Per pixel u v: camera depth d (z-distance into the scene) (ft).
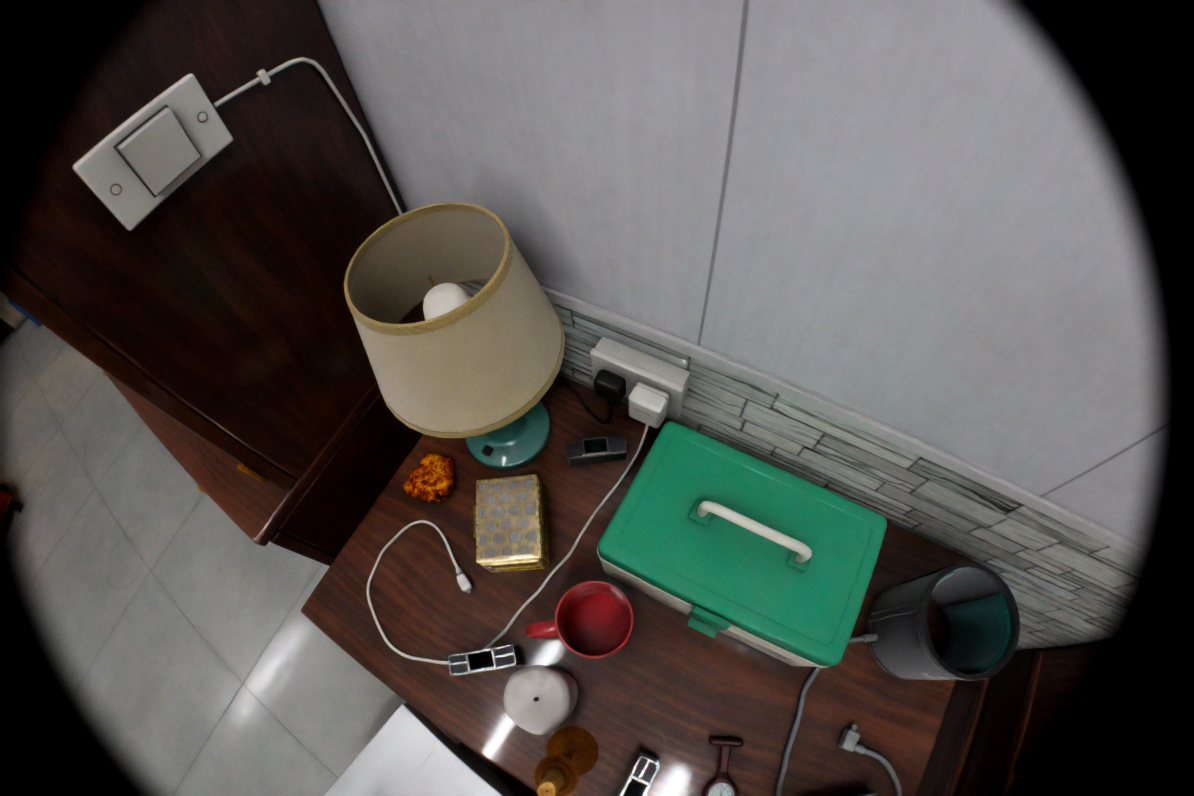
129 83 0.851
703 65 0.887
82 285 0.953
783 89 0.842
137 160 0.925
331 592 2.000
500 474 2.218
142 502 4.964
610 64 0.990
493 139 1.373
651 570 1.535
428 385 1.392
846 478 1.845
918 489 1.627
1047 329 0.877
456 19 1.058
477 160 1.486
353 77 1.408
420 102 1.376
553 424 2.318
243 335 1.487
